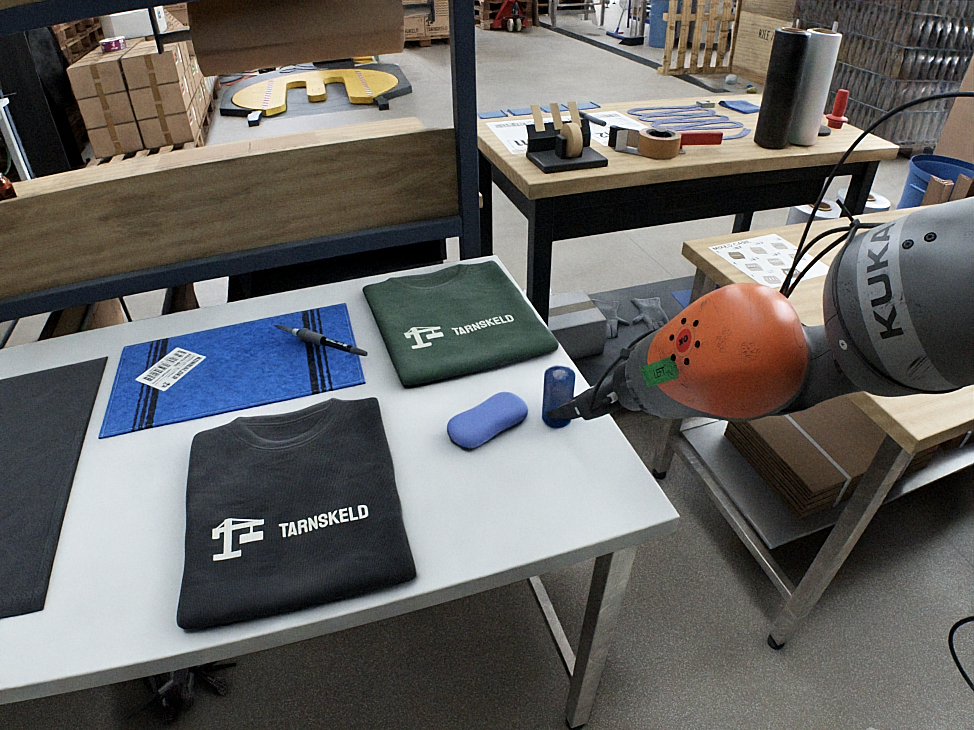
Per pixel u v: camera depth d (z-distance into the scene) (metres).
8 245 1.027
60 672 0.580
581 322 1.935
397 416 0.900
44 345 1.068
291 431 0.869
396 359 0.976
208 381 0.967
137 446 0.855
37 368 1.011
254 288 1.355
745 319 0.513
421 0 7.343
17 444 0.851
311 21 1.052
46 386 0.962
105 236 1.083
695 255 1.345
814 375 0.572
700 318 0.553
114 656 0.599
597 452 0.834
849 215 0.442
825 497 1.422
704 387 0.551
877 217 1.498
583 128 1.473
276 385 0.956
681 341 0.570
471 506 0.765
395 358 0.979
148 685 1.294
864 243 0.416
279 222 1.182
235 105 5.379
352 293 1.181
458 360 0.973
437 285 1.184
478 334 1.040
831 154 1.562
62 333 1.304
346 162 1.152
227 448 0.834
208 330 1.085
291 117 5.127
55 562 0.691
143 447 0.853
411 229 1.254
